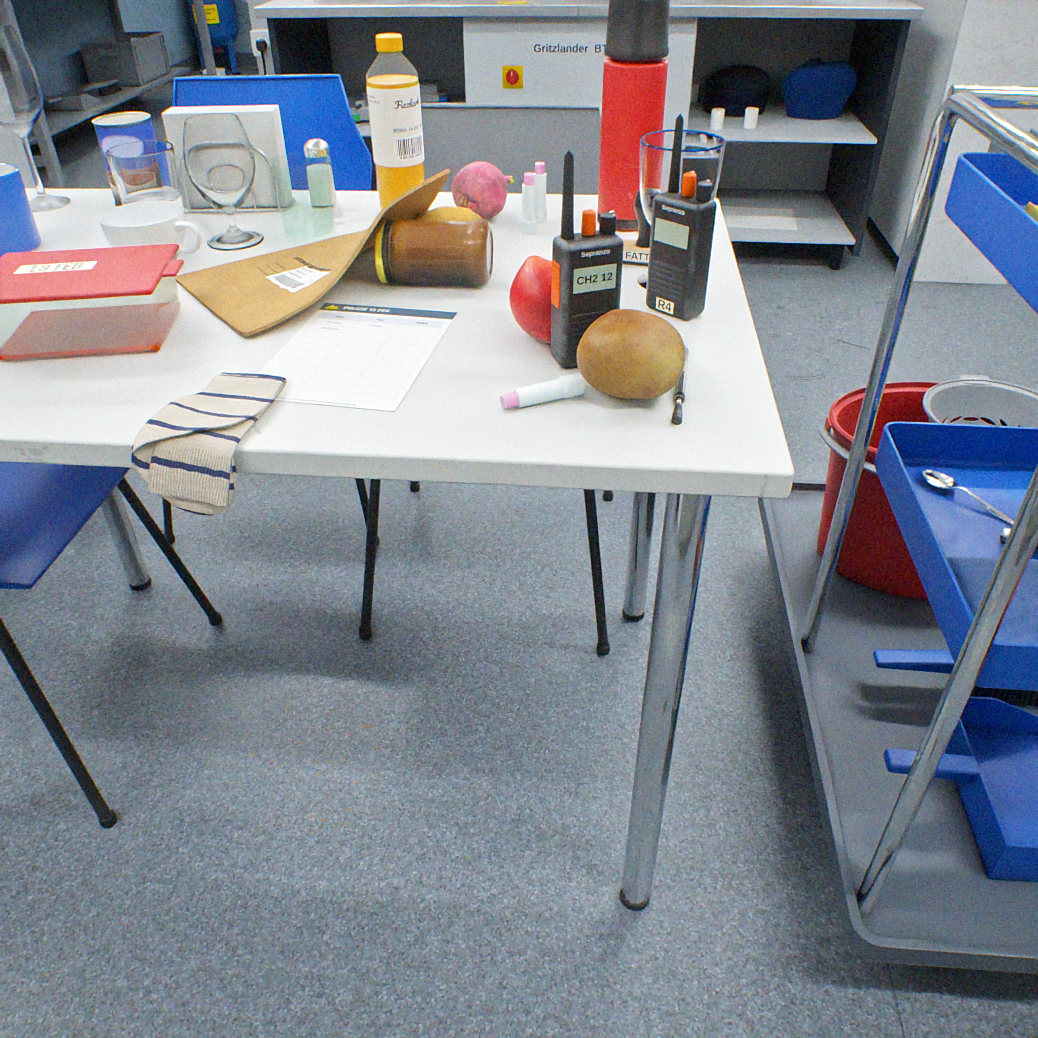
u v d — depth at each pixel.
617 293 0.775
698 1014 1.049
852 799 1.122
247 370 0.814
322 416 0.744
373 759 1.360
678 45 2.580
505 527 1.833
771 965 1.095
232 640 1.574
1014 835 1.068
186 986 1.082
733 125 2.828
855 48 2.963
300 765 1.352
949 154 2.635
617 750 1.368
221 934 1.136
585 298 0.766
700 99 3.152
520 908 1.161
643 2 0.954
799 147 3.231
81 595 1.677
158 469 0.702
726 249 1.053
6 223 1.045
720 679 1.484
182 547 1.792
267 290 0.956
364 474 0.707
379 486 1.439
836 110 2.869
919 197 0.922
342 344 0.853
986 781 1.132
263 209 1.192
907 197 2.829
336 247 1.064
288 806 1.293
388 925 1.145
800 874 1.194
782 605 1.410
